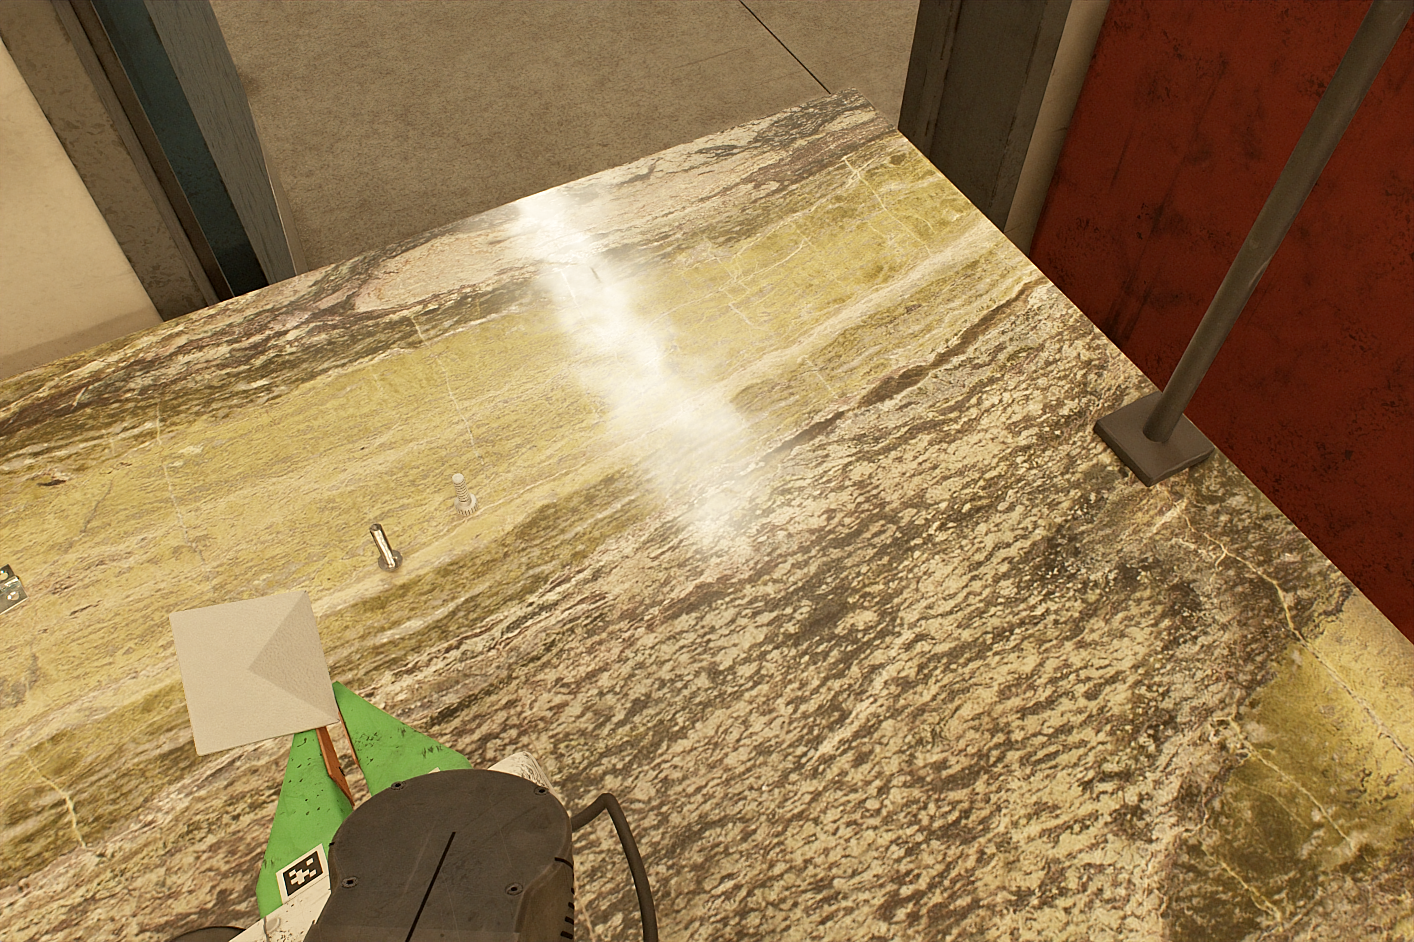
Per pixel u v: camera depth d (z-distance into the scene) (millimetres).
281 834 402
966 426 781
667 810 620
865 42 2554
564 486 749
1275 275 1096
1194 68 1086
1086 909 589
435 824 270
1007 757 639
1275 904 591
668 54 2520
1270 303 1115
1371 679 669
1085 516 737
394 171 2275
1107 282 1328
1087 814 620
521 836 267
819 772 633
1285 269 1081
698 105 2410
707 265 874
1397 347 1001
